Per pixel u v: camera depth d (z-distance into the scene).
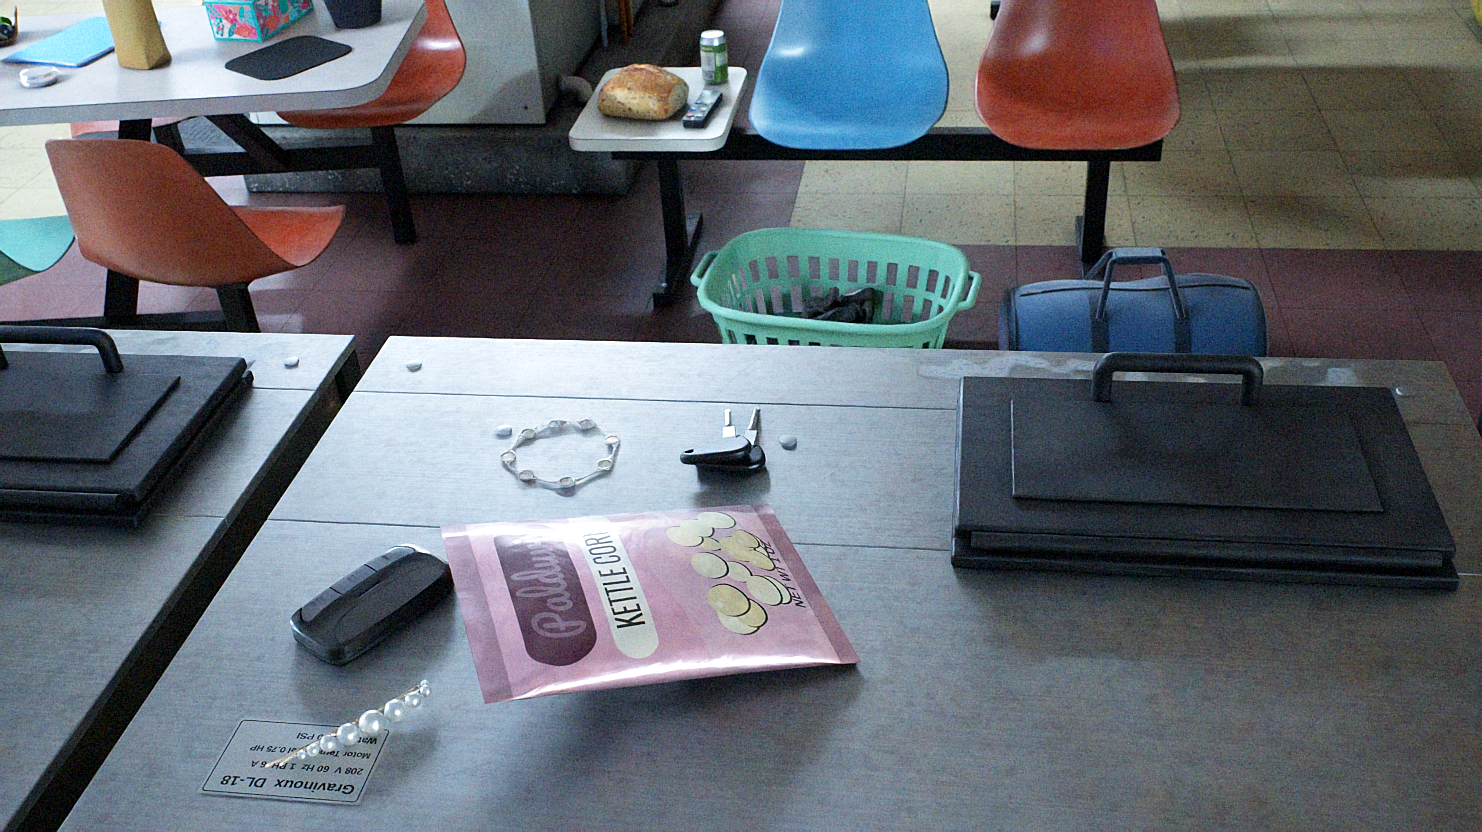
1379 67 4.558
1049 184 3.999
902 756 0.615
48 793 0.649
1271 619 0.671
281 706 0.664
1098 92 3.392
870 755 0.617
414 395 0.883
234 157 3.793
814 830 0.585
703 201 4.048
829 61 3.531
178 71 3.021
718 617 0.654
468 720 0.649
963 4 5.319
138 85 2.964
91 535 0.783
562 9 4.197
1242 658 0.651
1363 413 0.771
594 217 4.006
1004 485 0.738
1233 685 0.638
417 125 4.140
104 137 4.730
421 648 0.691
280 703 0.666
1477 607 0.669
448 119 4.110
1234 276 3.505
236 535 0.810
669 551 0.688
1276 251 3.597
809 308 3.185
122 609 0.729
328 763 0.632
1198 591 0.690
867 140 3.222
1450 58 4.584
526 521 0.712
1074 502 0.723
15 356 0.916
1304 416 0.767
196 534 0.778
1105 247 3.671
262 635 0.706
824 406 0.844
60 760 0.650
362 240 3.976
